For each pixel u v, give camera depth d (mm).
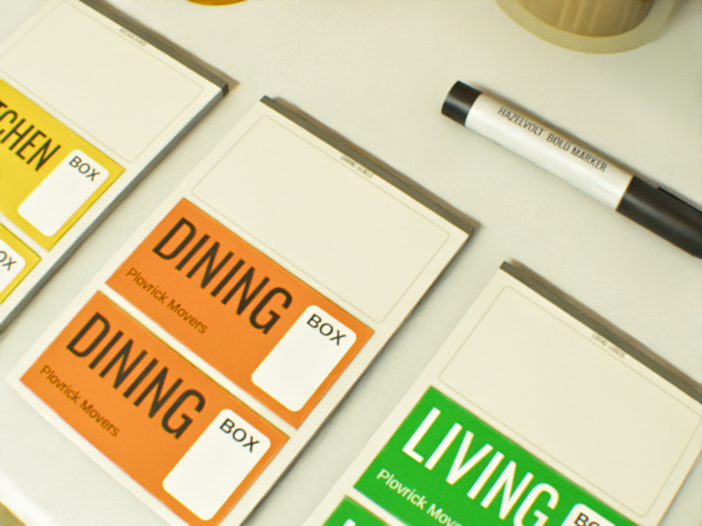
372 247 379
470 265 383
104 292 368
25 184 389
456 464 338
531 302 369
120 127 403
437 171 403
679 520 335
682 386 353
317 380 353
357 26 439
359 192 390
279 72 426
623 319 373
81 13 434
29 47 424
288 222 383
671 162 408
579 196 399
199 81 415
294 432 344
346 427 352
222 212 385
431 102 419
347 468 338
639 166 407
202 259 374
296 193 389
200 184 391
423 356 366
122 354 356
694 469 344
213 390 350
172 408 346
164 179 400
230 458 338
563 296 378
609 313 374
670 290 379
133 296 367
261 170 394
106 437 341
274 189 390
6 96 410
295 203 387
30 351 356
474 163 405
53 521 333
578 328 364
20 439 347
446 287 379
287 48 432
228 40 434
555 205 397
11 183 389
